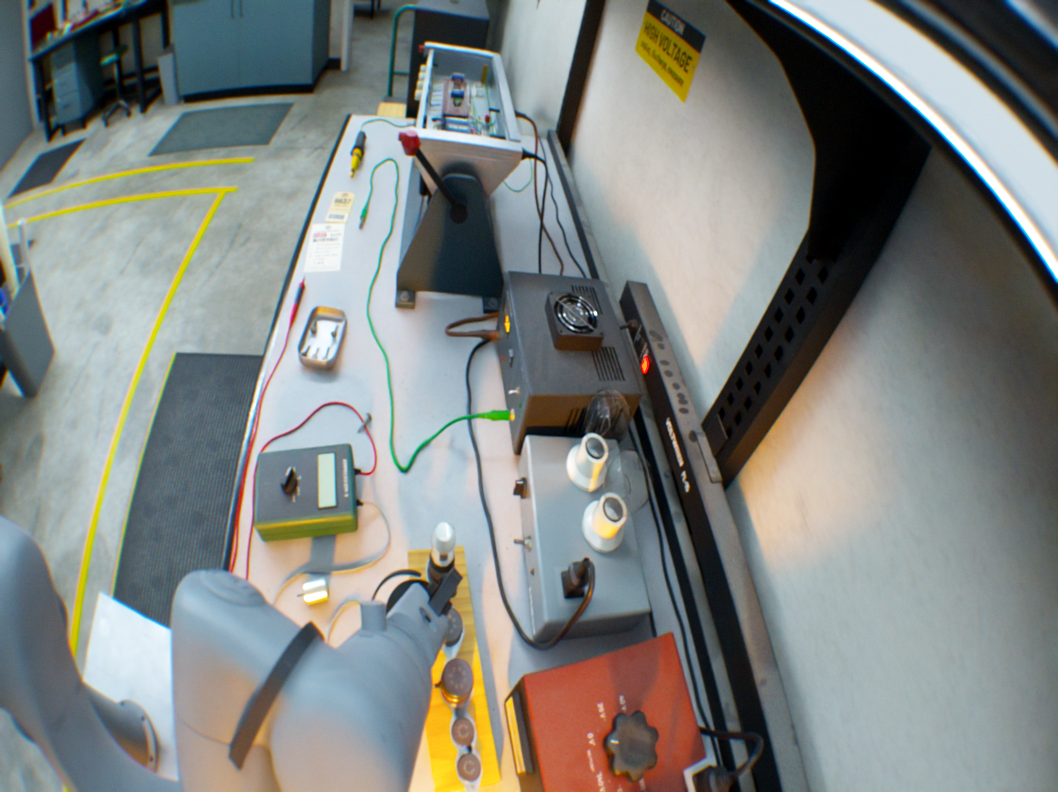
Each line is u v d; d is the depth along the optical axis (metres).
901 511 0.353
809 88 0.289
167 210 1.798
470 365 0.760
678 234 0.804
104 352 1.211
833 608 0.431
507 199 1.105
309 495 0.500
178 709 0.127
